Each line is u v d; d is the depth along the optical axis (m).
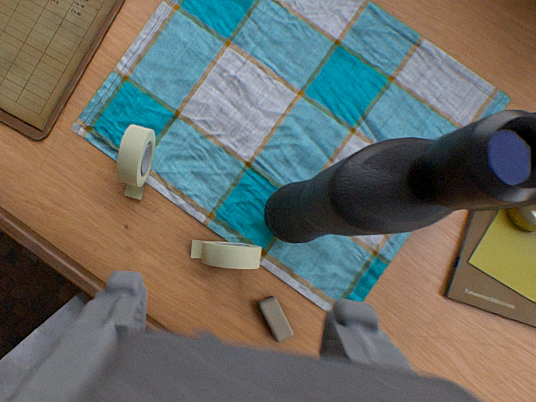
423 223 0.158
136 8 0.304
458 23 0.298
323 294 0.292
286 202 0.241
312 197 0.186
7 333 1.199
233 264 0.240
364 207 0.156
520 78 0.296
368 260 0.292
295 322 0.293
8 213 0.292
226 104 0.299
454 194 0.130
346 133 0.296
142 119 0.300
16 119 0.300
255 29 0.300
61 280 1.201
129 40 0.303
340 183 0.159
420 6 0.299
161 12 0.302
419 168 0.147
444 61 0.296
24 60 0.300
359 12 0.299
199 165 0.298
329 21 0.299
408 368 0.089
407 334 0.291
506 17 0.297
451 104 0.295
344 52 0.298
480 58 0.297
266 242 0.294
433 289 0.291
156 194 0.298
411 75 0.296
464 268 0.286
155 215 0.298
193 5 0.302
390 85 0.297
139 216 0.298
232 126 0.298
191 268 0.296
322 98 0.297
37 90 0.299
